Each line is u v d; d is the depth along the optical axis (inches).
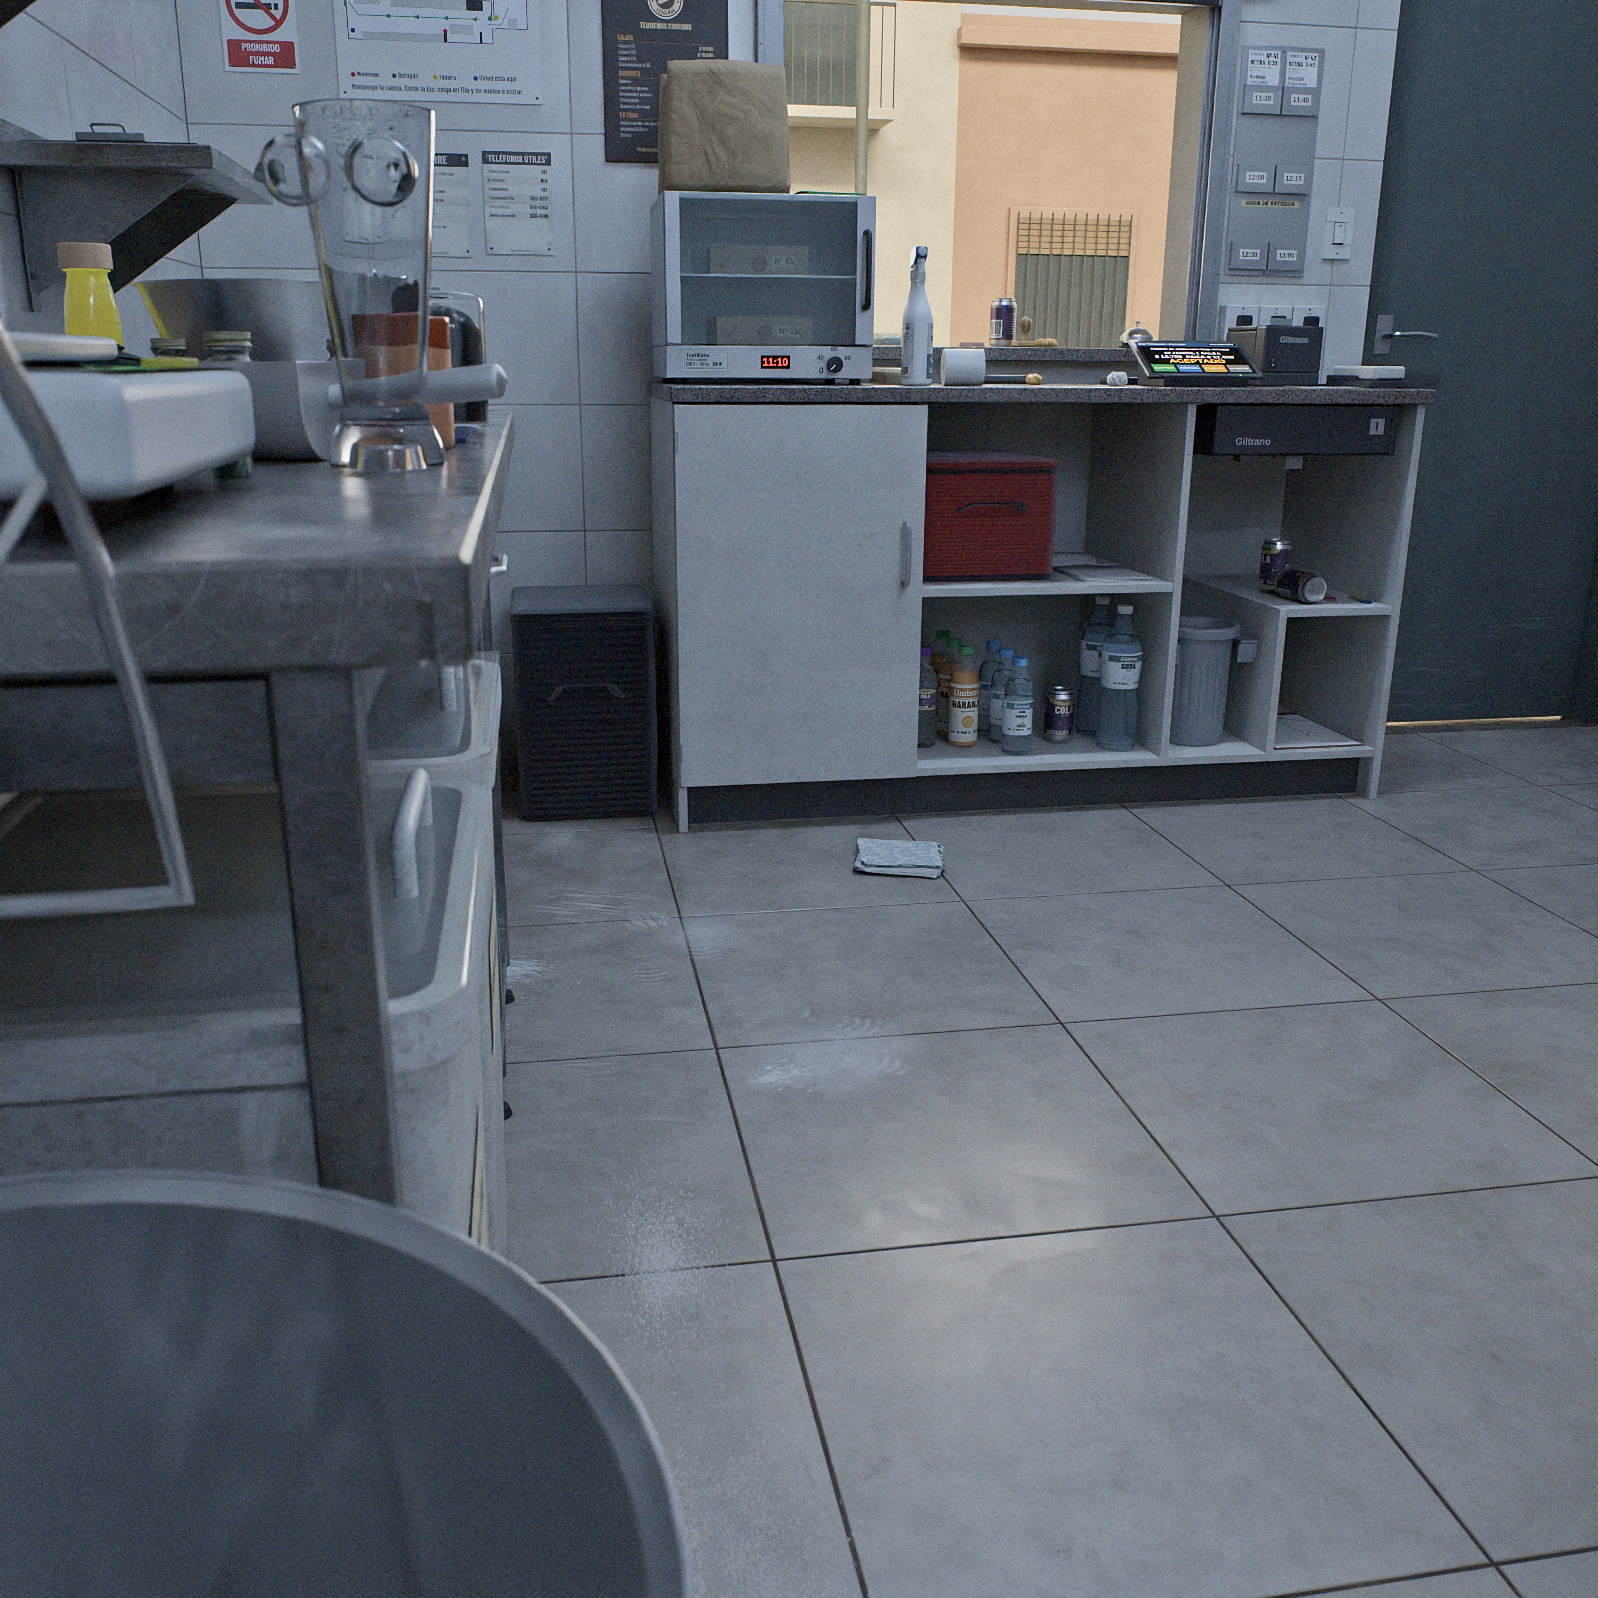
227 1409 18.60
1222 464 140.01
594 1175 69.14
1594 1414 53.56
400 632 20.25
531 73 120.65
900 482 113.39
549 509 131.15
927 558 119.67
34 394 13.63
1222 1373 55.76
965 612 139.83
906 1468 50.89
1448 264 142.63
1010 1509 49.07
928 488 118.04
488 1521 17.14
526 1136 72.57
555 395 128.43
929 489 118.05
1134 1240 64.26
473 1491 17.20
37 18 81.43
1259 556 143.38
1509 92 138.78
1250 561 143.37
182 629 19.74
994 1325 58.52
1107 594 134.83
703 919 100.91
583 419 129.43
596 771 121.36
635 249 126.10
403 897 28.62
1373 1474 50.65
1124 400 114.50
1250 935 98.63
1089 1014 86.55
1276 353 125.44
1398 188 139.61
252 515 25.25
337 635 20.11
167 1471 18.94
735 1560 46.90
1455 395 146.68
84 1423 18.63
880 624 116.40
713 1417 53.31
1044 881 108.67
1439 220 141.21
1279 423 117.70
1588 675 156.65
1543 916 102.27
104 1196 17.81
